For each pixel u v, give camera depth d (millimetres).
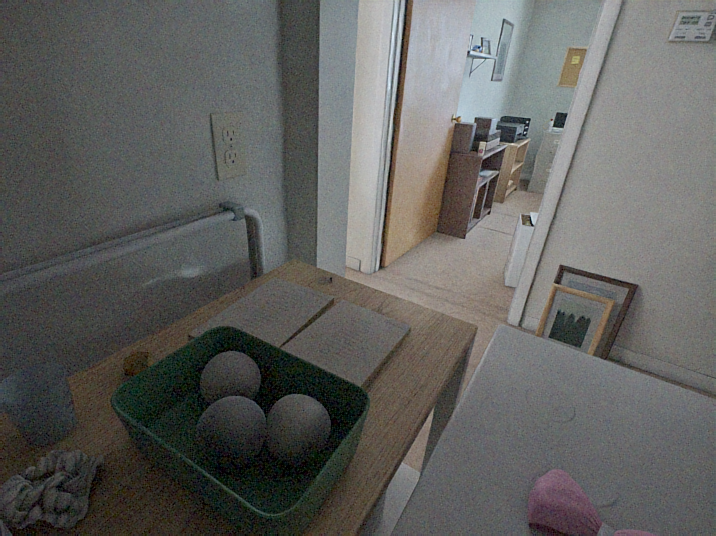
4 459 369
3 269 458
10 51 407
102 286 565
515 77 4904
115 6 475
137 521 327
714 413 454
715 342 1707
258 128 728
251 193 763
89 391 449
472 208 3392
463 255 2995
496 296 2462
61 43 441
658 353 1848
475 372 495
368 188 2385
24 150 441
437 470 368
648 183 1624
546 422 427
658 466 386
